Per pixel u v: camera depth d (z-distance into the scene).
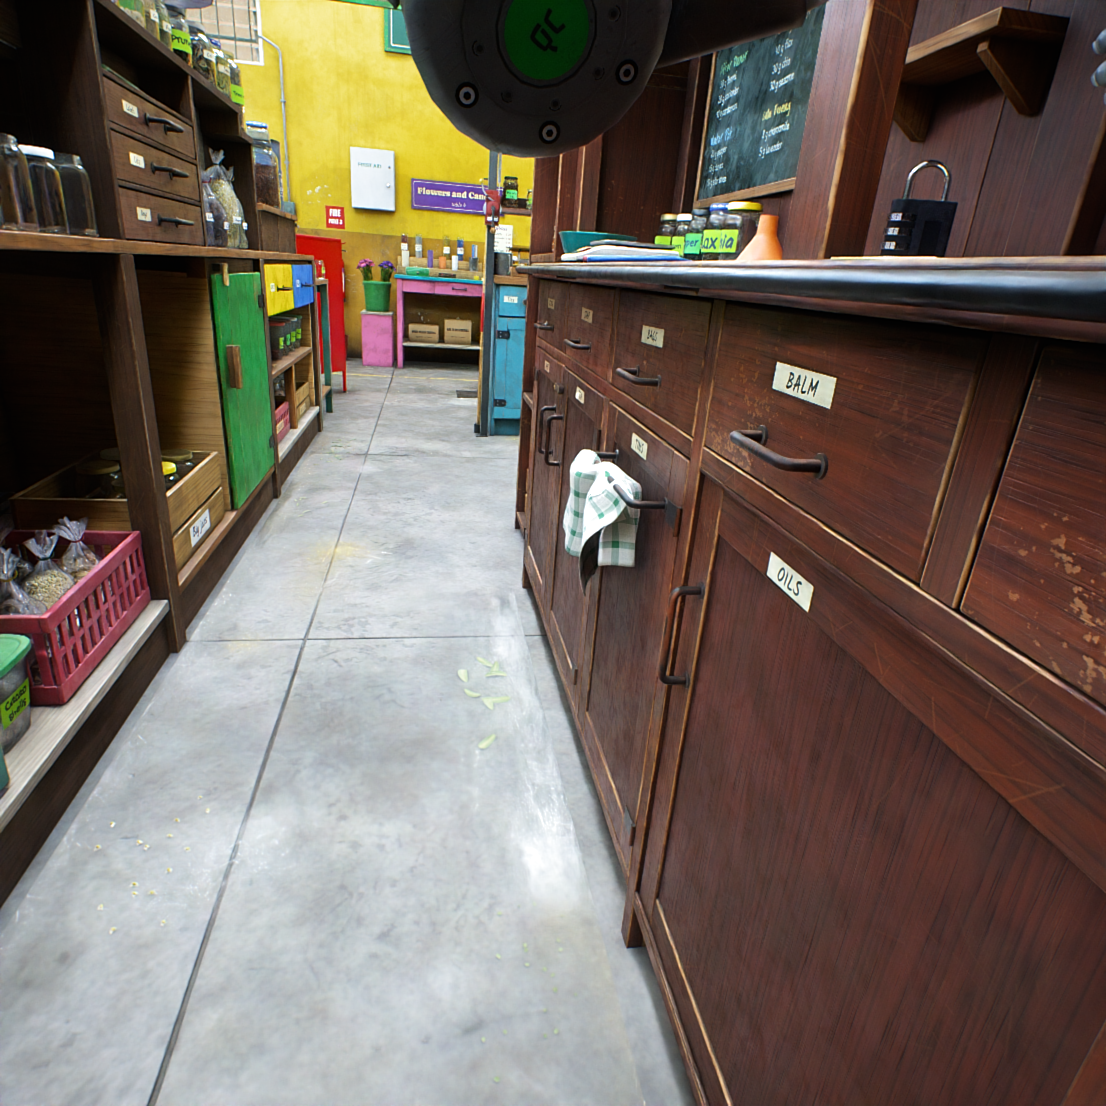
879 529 0.437
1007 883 0.352
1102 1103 0.297
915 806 0.418
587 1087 0.814
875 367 0.441
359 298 6.480
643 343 0.919
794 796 0.556
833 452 0.487
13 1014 0.844
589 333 1.228
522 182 6.339
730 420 0.653
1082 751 0.302
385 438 3.726
